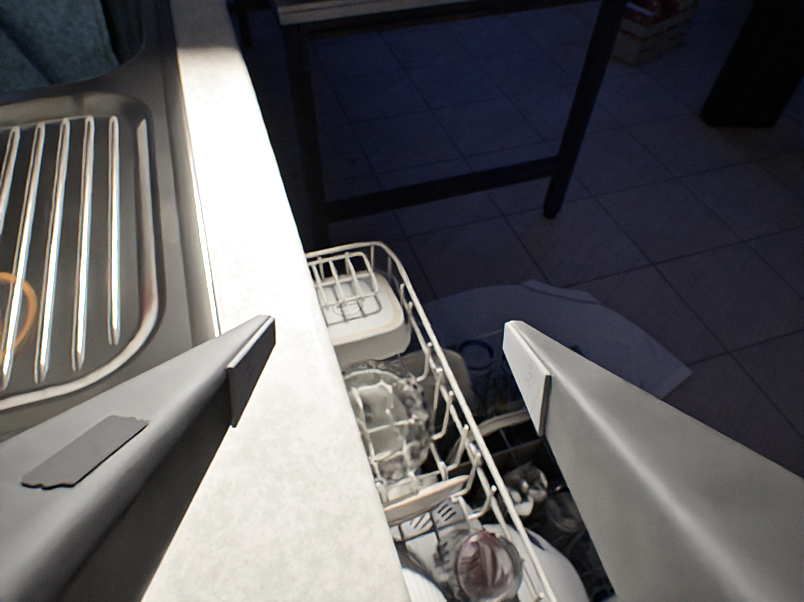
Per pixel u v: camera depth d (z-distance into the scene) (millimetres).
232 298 362
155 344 334
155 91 523
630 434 80
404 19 1125
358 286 637
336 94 2242
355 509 274
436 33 2601
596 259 1647
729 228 1744
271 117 2126
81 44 754
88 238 409
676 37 2488
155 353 330
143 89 525
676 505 63
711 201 1825
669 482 67
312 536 266
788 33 1795
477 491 783
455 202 1811
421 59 2435
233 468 288
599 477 80
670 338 1460
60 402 308
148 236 404
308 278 380
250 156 463
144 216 422
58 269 389
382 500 603
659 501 65
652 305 1533
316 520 271
